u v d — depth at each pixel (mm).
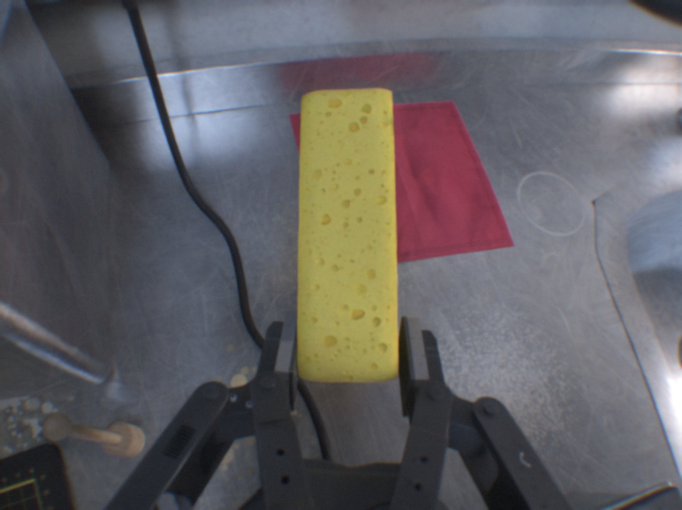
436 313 335
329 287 171
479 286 347
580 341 336
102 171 335
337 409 299
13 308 180
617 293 355
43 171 229
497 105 433
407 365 169
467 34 398
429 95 429
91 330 267
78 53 325
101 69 345
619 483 292
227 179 367
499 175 396
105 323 294
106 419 282
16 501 250
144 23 318
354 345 167
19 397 279
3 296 173
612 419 312
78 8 291
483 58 404
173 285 325
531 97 444
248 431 154
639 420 313
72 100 284
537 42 409
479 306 340
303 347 170
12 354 200
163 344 306
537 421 307
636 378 327
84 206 287
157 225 344
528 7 379
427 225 364
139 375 296
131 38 327
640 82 478
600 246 373
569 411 312
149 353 303
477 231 367
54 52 318
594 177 408
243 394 154
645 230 480
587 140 427
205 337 311
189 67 351
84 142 301
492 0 366
